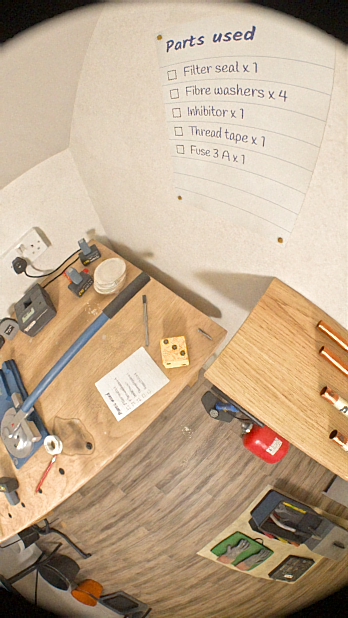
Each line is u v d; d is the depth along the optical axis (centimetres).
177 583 36.6
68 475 28.4
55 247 55.4
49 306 46.0
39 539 50.5
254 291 34.5
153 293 49.2
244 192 20.3
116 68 10.7
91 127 25.2
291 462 80.4
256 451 77.3
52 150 31.8
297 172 13.3
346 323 21.3
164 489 83.4
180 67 8.8
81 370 41.0
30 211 40.5
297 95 6.3
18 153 23.0
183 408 108.7
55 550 43.0
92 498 79.7
